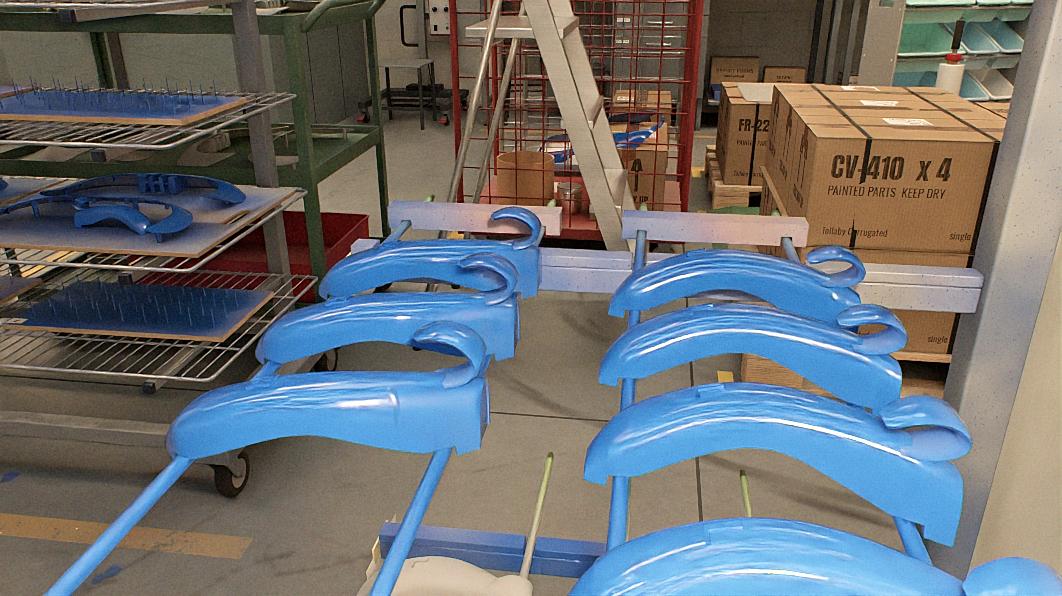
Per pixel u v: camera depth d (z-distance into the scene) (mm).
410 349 2342
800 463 1822
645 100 3693
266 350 490
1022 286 602
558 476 1777
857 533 1604
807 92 2400
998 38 4345
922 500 347
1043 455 727
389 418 387
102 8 1285
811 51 5416
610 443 384
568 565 780
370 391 385
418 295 487
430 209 740
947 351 1996
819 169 1864
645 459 380
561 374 2204
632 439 380
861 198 1877
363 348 2348
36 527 1619
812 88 2477
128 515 357
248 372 2214
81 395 2100
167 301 1845
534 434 1931
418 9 5518
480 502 1693
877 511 1666
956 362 660
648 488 1737
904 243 1905
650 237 721
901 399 343
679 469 1801
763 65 5578
